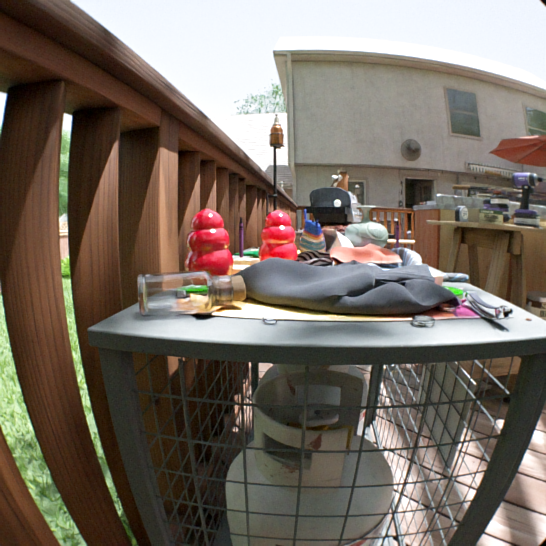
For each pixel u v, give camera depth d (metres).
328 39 9.606
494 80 7.207
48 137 0.286
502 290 1.718
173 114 0.588
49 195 0.297
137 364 0.614
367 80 8.070
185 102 0.579
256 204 1.654
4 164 0.269
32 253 0.297
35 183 0.288
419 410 0.645
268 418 0.448
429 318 0.288
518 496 0.627
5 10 0.160
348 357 0.248
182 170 0.770
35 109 0.273
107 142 0.410
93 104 0.381
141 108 0.463
